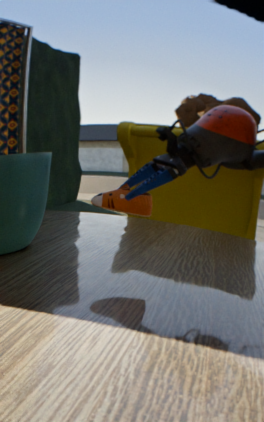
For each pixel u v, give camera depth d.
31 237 0.752
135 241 0.841
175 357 0.396
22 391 0.341
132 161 1.652
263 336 0.444
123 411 0.319
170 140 0.564
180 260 0.718
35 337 0.430
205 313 0.497
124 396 0.337
